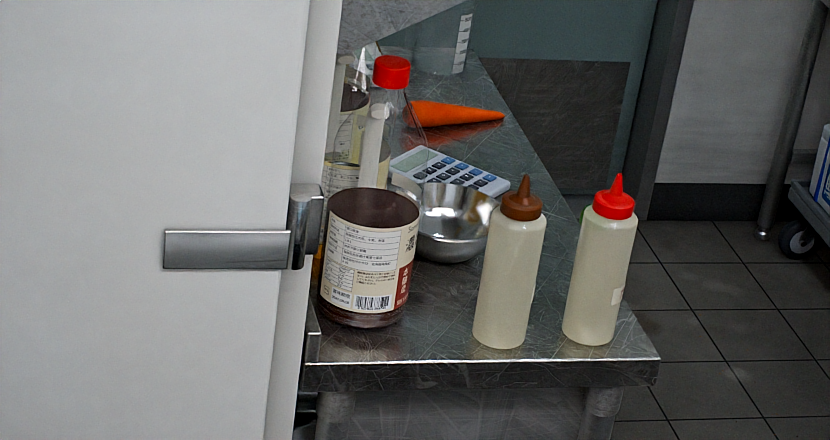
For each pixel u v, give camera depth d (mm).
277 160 1685
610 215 1952
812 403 3478
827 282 3937
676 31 3863
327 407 1972
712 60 3923
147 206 1679
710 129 4012
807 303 3839
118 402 1782
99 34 1583
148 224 1689
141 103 1625
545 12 3886
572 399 2091
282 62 1635
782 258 4013
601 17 3923
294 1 1608
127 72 1607
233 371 1794
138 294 1725
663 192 4068
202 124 1649
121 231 1686
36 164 1632
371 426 2046
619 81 4013
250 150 1673
